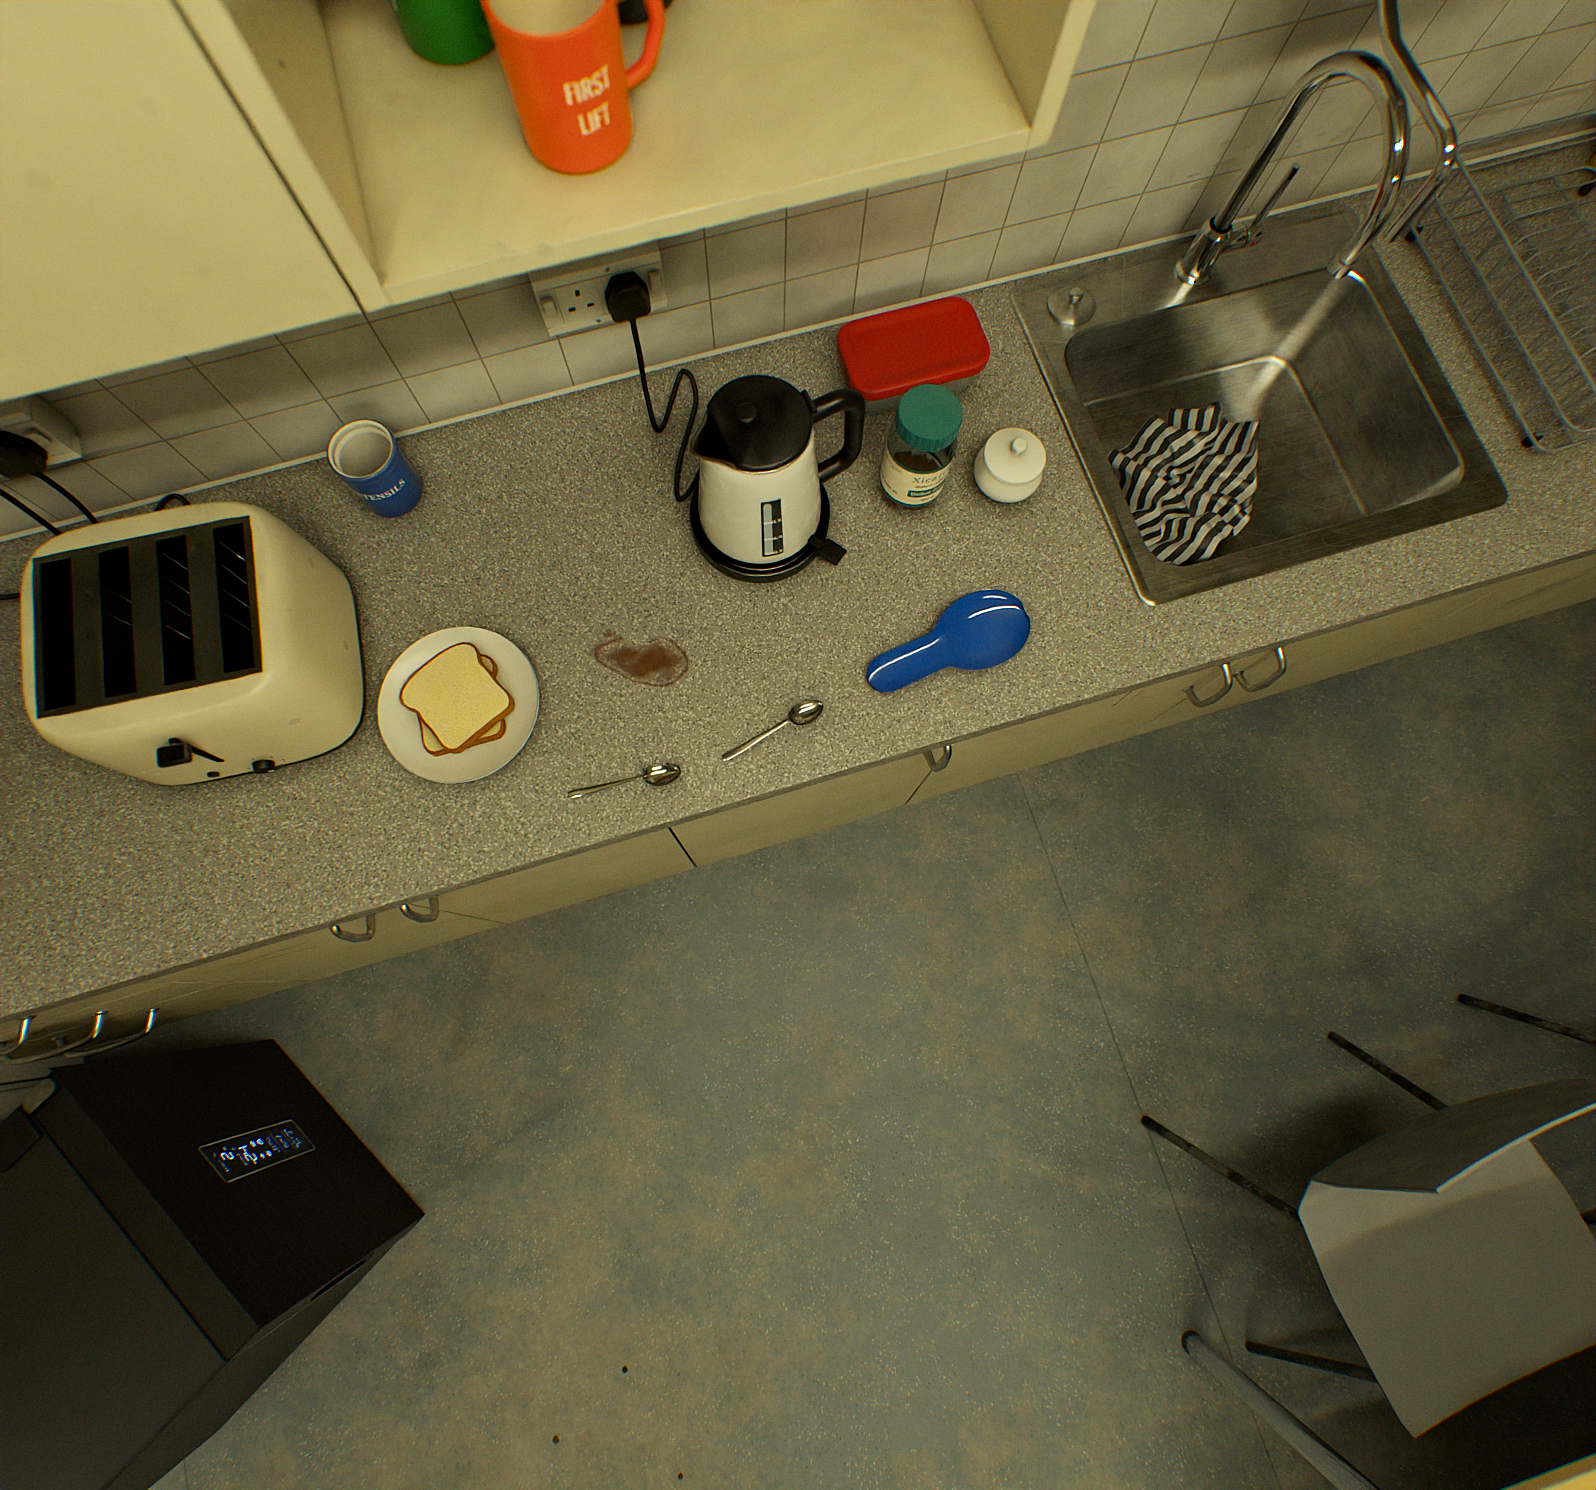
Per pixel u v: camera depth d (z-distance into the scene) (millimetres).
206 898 1051
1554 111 1273
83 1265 1235
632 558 1160
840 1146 1833
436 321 1041
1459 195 1309
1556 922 1950
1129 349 1317
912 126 624
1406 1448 1705
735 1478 1687
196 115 458
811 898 1956
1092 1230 1796
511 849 1068
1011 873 1971
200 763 1012
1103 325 1250
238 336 592
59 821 1073
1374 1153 1312
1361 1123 1847
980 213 1134
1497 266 1220
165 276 537
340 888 1055
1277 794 2017
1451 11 1049
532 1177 1815
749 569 1142
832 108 628
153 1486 1678
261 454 1160
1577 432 1213
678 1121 1843
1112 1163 1827
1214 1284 1772
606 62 549
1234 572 1156
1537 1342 1349
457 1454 1694
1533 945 1938
